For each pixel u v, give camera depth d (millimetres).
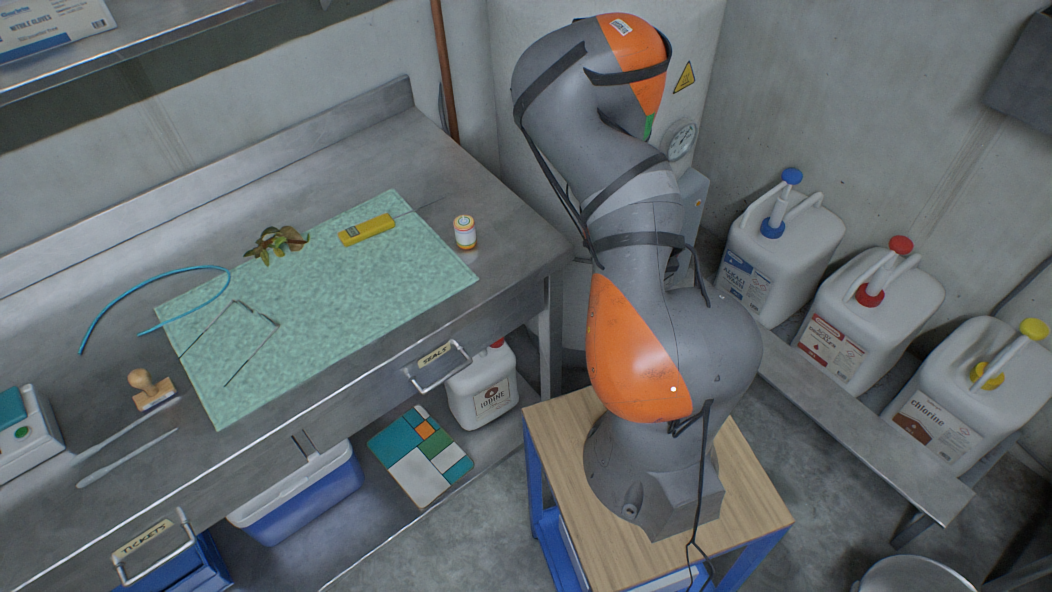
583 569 1086
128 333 1173
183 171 1313
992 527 1789
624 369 828
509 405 1802
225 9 946
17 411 1011
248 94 1297
